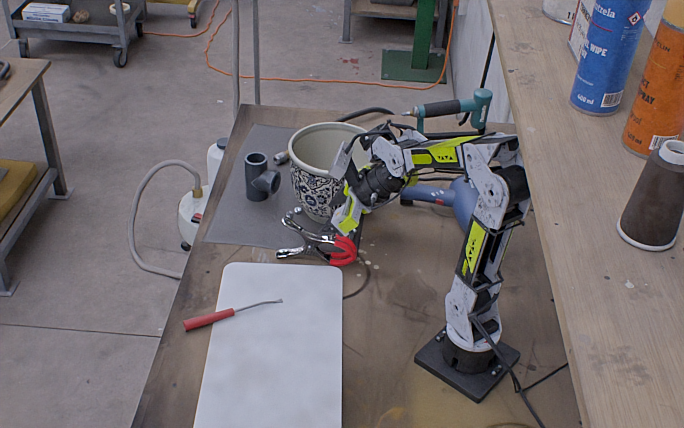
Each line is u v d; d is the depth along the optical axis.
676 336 0.704
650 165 0.763
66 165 3.346
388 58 4.305
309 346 1.381
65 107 3.734
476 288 1.270
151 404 1.269
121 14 3.885
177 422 1.243
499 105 2.640
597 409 0.633
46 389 2.384
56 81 3.935
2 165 2.976
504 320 1.464
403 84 4.089
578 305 0.731
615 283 0.758
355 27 4.639
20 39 4.016
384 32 4.602
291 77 4.091
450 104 1.884
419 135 1.342
